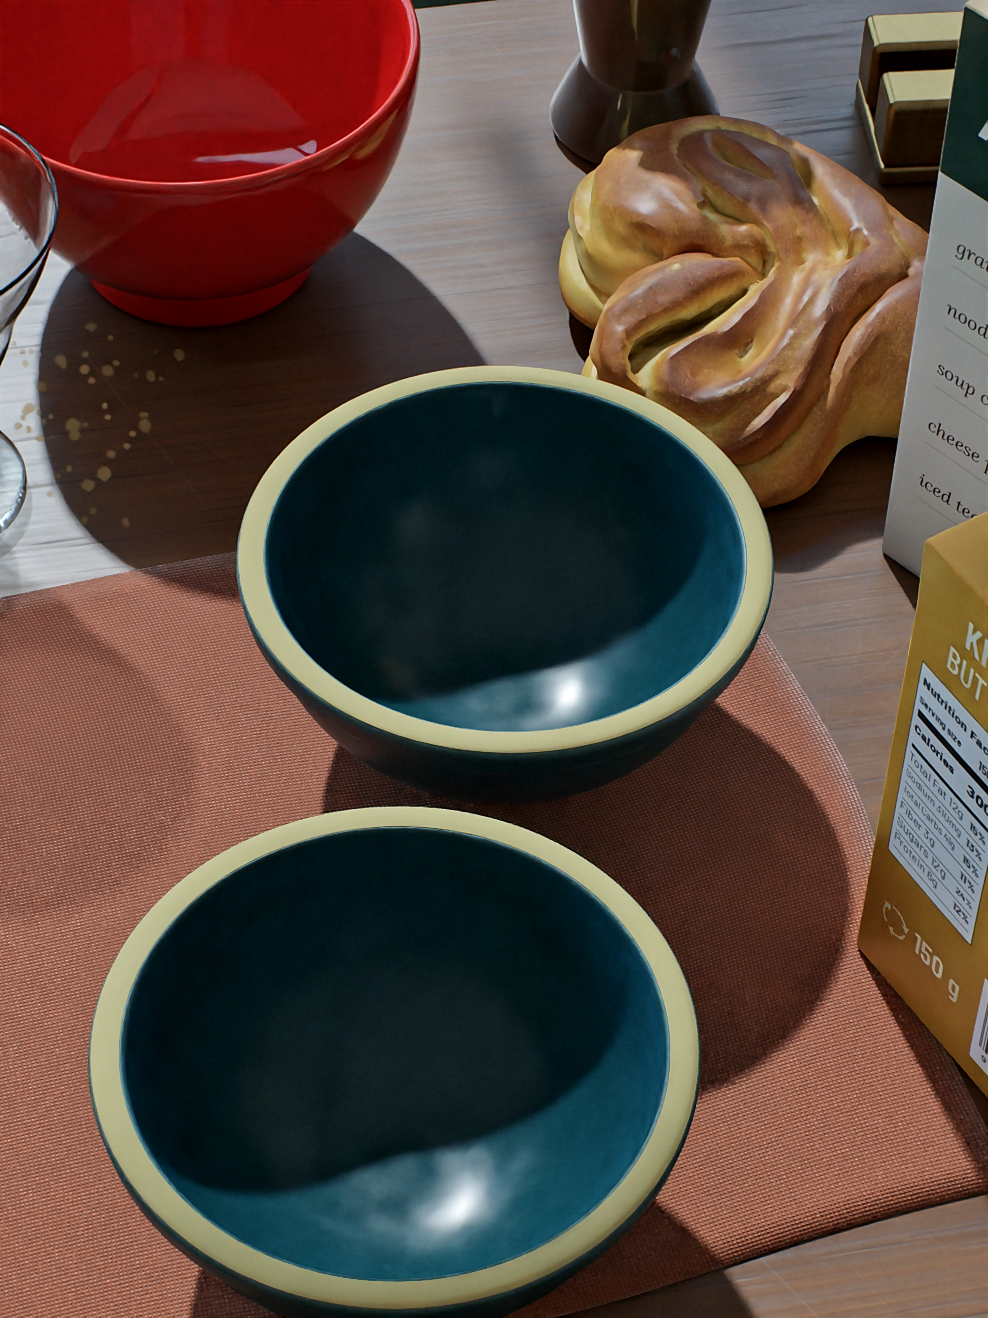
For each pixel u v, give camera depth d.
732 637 0.904
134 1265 0.848
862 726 0.975
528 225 1.122
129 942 0.832
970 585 0.786
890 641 0.998
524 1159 0.855
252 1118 0.858
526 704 0.966
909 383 0.967
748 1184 0.867
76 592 1.004
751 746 0.968
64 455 1.045
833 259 1.049
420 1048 0.877
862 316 1.035
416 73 1.038
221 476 1.040
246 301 1.080
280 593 0.935
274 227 1.017
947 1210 0.864
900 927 0.890
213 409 1.060
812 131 1.158
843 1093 0.887
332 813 0.861
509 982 0.872
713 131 1.083
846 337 1.030
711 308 1.043
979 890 0.841
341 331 1.085
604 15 1.099
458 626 0.983
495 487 0.988
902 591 1.011
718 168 1.067
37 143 1.091
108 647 0.990
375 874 0.867
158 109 1.119
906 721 0.842
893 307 1.033
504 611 0.987
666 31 1.101
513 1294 0.769
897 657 0.993
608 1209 0.782
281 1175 0.853
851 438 1.038
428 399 0.968
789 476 1.022
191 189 0.995
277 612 0.908
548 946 0.863
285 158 1.109
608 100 1.129
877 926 0.902
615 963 0.844
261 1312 0.839
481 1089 0.870
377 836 0.859
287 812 0.949
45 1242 0.852
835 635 0.999
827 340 1.026
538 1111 0.861
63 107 1.103
